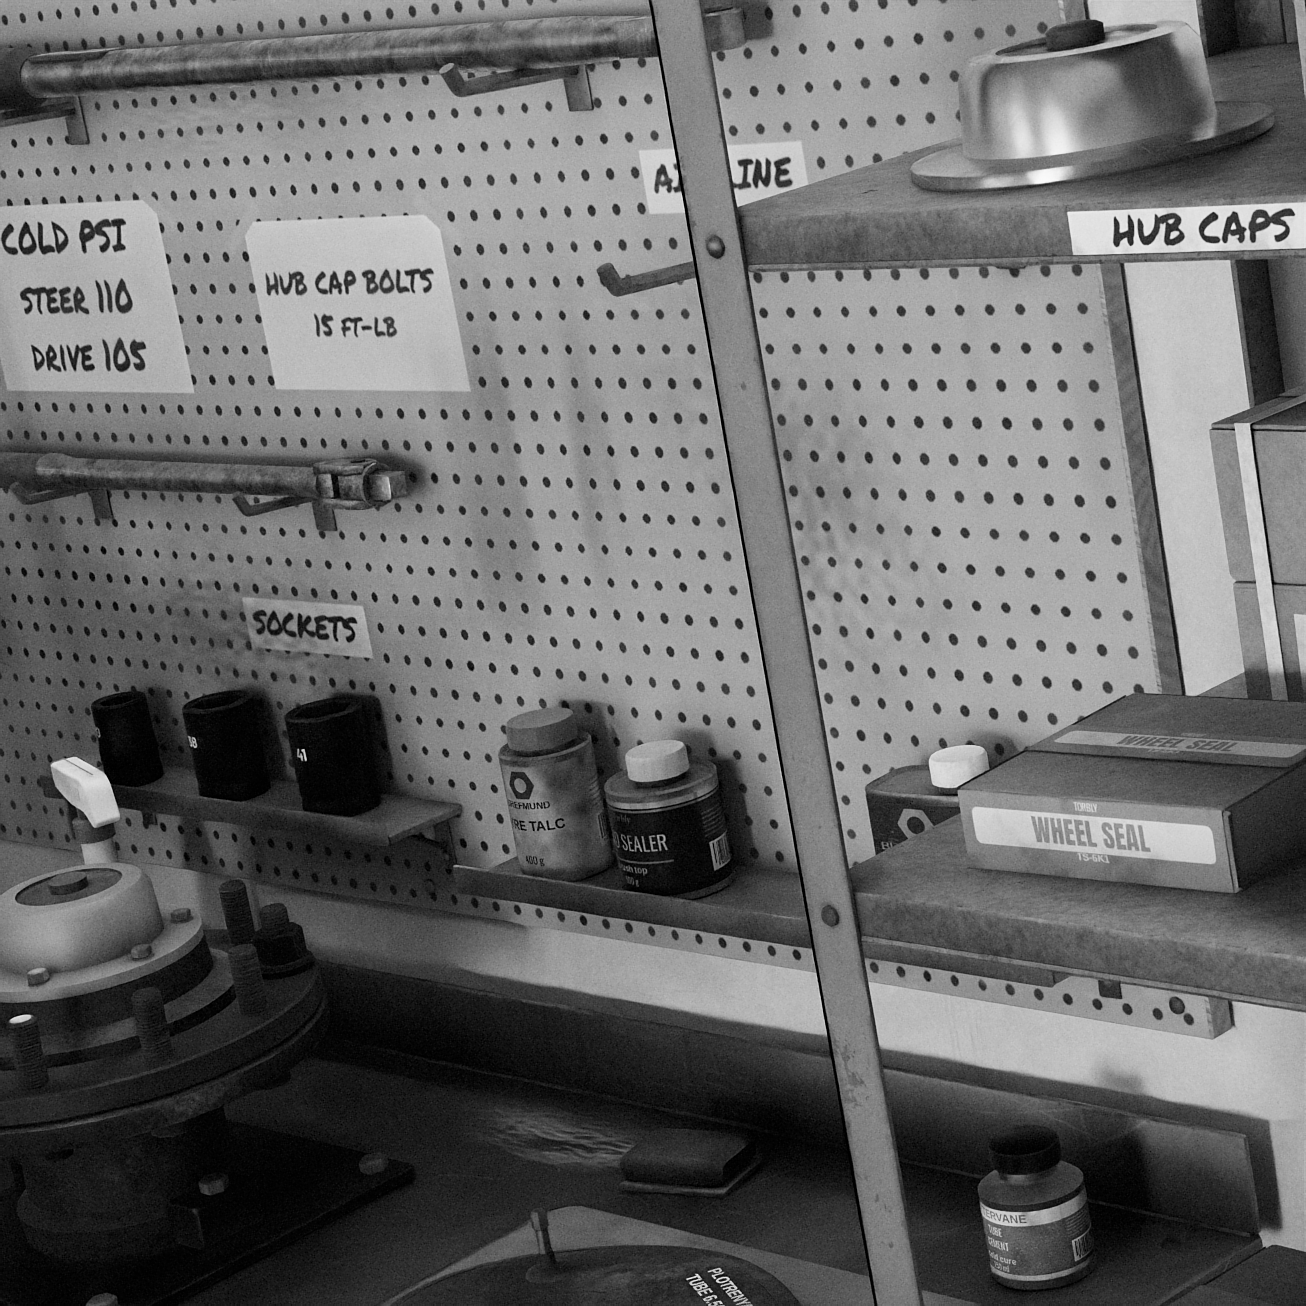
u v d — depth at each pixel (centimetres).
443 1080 297.6
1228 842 181.6
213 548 305.1
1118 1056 252.5
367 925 309.9
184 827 320.2
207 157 290.2
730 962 278.2
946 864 194.4
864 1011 194.3
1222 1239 243.7
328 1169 280.0
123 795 310.3
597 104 257.3
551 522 273.8
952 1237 251.2
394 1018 304.8
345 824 289.2
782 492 187.4
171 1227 271.0
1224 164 172.1
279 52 270.3
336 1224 272.4
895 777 249.4
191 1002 268.8
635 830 263.3
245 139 286.2
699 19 181.6
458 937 301.4
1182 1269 240.4
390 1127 289.6
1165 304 230.5
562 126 260.5
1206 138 175.8
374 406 284.6
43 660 328.2
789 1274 248.4
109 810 304.5
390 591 290.0
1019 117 178.2
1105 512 235.4
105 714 312.3
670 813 262.3
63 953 267.7
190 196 293.2
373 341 282.4
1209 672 236.7
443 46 257.3
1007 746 247.5
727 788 268.7
